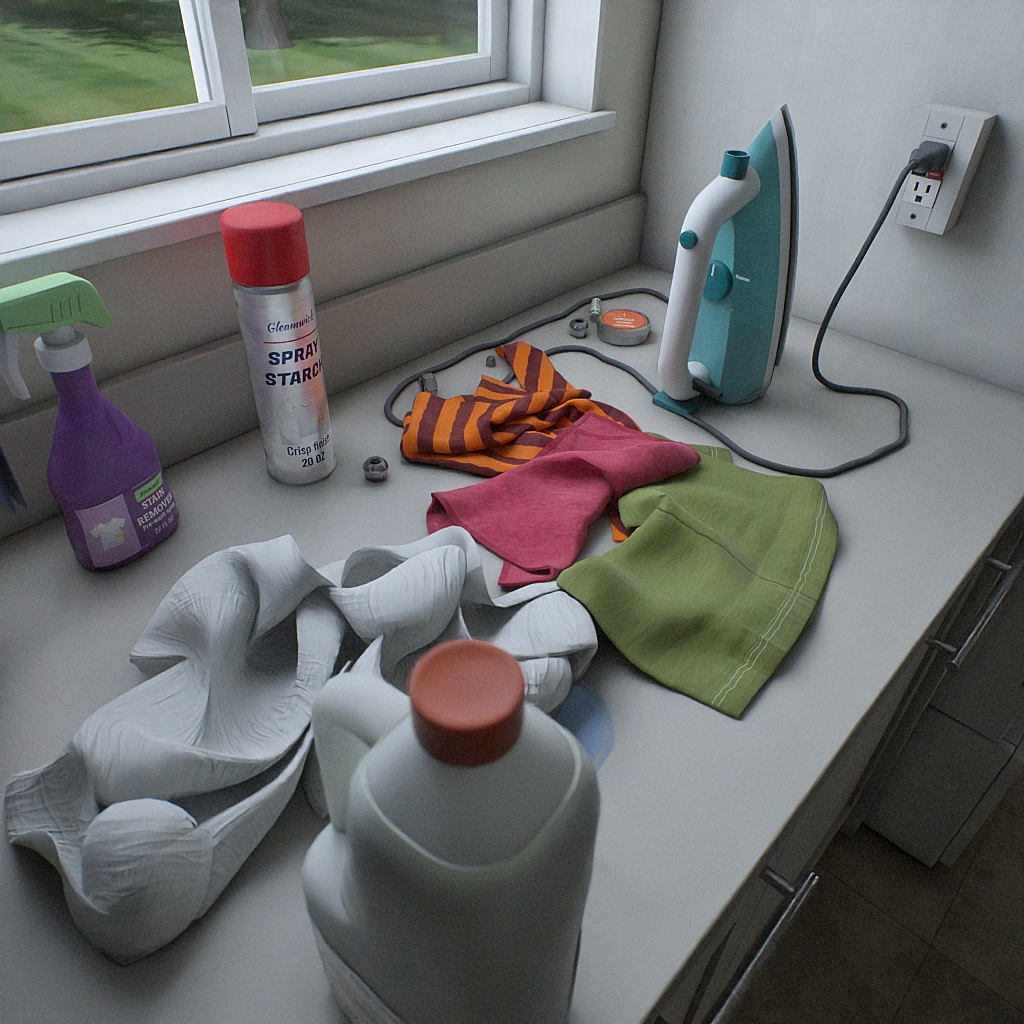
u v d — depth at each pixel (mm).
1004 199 865
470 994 273
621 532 715
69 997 413
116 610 626
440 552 569
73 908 422
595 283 1155
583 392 870
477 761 241
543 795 257
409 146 872
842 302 1037
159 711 515
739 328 838
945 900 1385
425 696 241
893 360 994
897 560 699
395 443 819
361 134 889
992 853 1455
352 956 330
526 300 1065
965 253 914
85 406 593
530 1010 312
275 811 473
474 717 235
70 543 686
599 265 1153
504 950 260
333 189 774
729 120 1034
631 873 473
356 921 312
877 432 862
